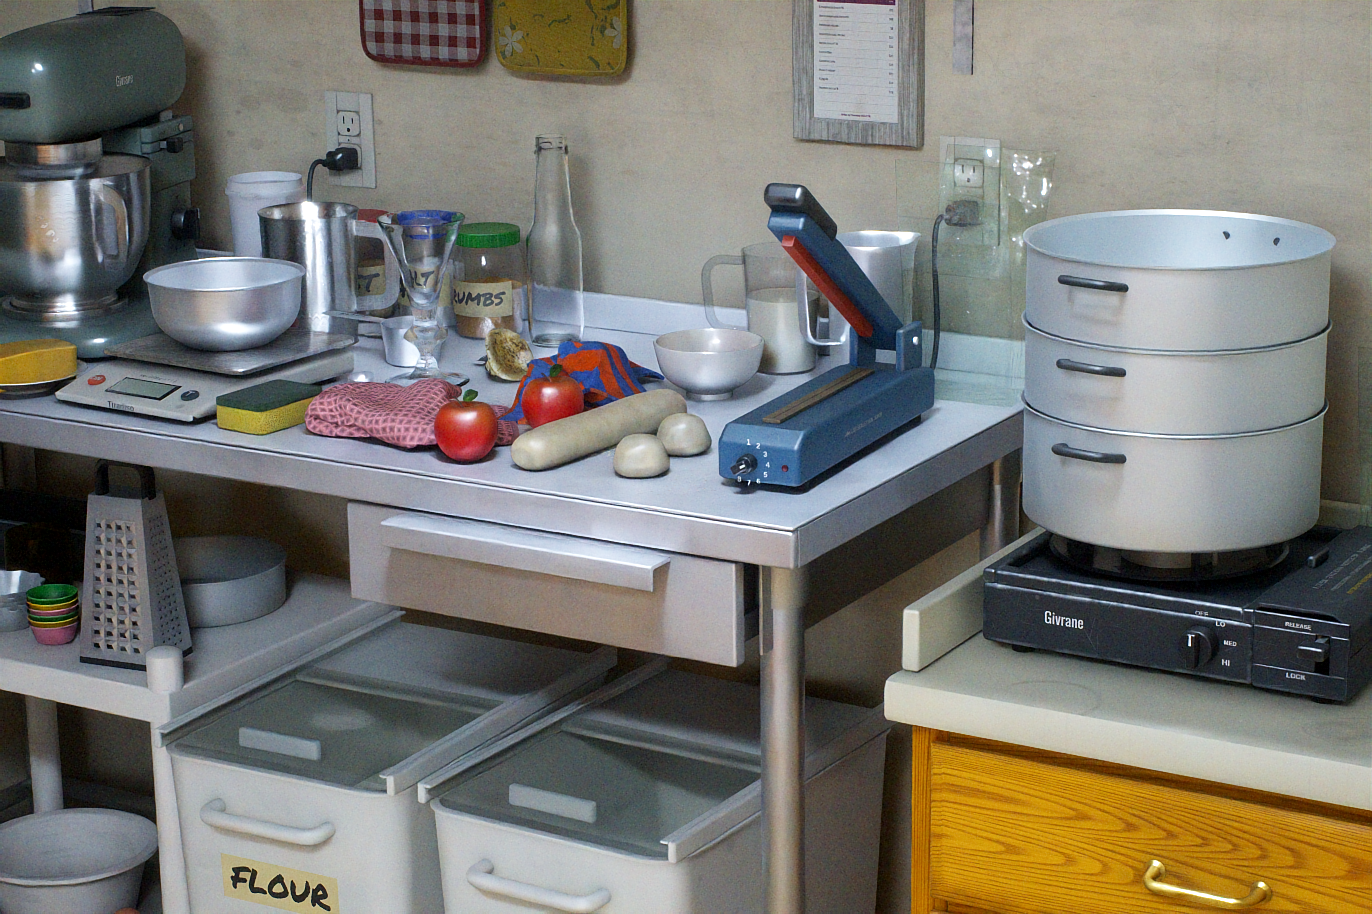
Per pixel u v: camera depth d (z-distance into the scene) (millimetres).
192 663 3167
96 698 3133
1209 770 2426
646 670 3182
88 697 3139
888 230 3111
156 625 3139
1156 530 2545
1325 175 2843
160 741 3029
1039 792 2546
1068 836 2541
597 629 2655
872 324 2806
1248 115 2870
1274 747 2399
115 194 3141
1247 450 2529
